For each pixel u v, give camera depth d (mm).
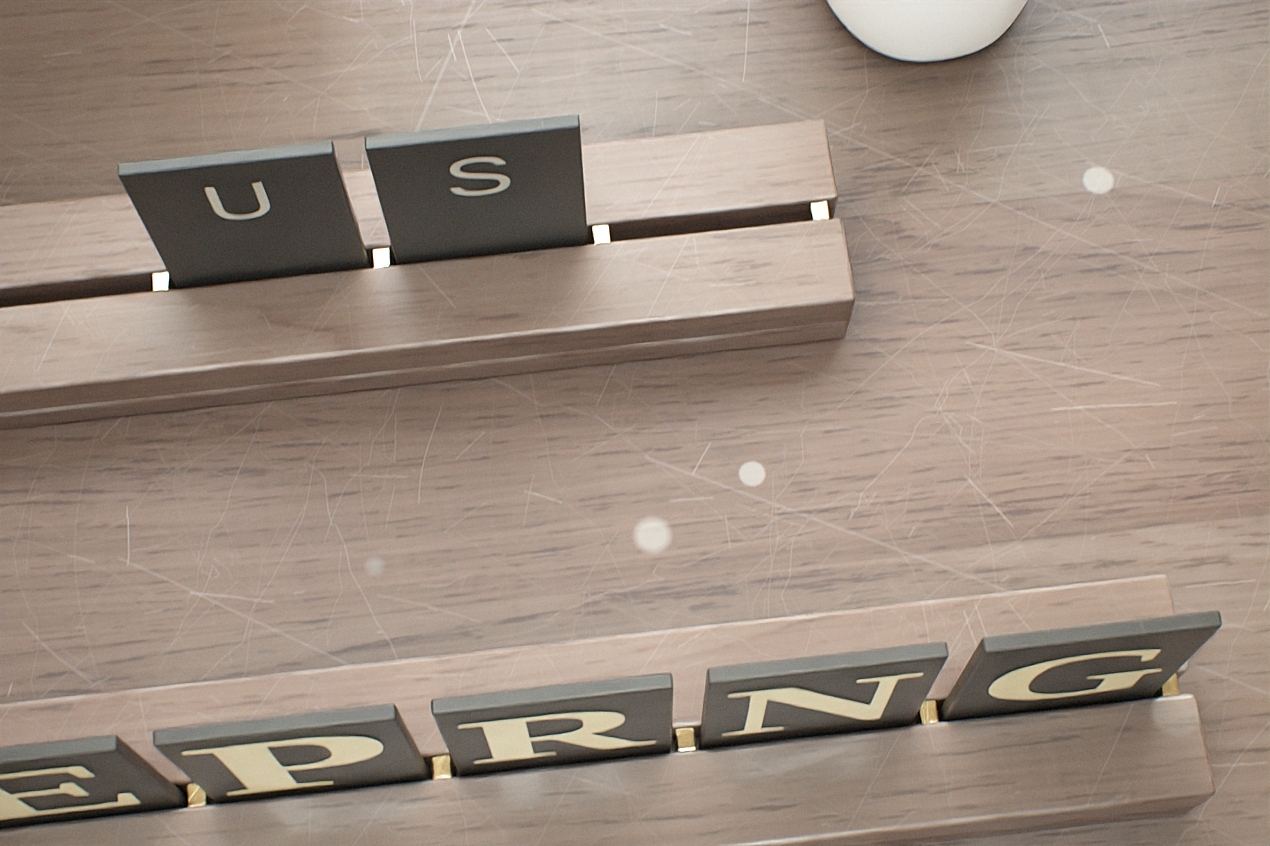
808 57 613
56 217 566
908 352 575
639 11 621
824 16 619
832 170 567
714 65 613
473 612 548
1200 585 546
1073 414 566
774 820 496
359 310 553
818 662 446
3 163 605
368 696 511
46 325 553
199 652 545
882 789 499
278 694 511
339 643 545
